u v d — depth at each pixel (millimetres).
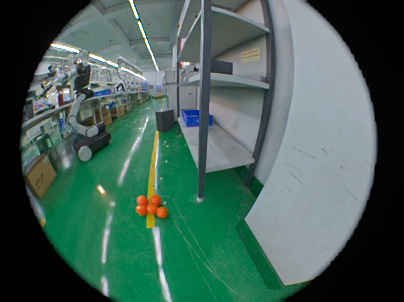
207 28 313
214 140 965
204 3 238
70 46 555
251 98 741
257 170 765
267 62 459
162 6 1314
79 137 1749
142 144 1519
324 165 154
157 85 11360
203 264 365
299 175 227
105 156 1189
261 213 373
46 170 475
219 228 567
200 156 581
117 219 537
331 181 129
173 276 291
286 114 484
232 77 443
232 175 1010
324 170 152
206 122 508
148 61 7493
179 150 1401
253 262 339
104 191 720
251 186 819
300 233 179
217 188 872
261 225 362
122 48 3371
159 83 11320
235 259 377
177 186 883
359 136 60
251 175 783
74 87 779
